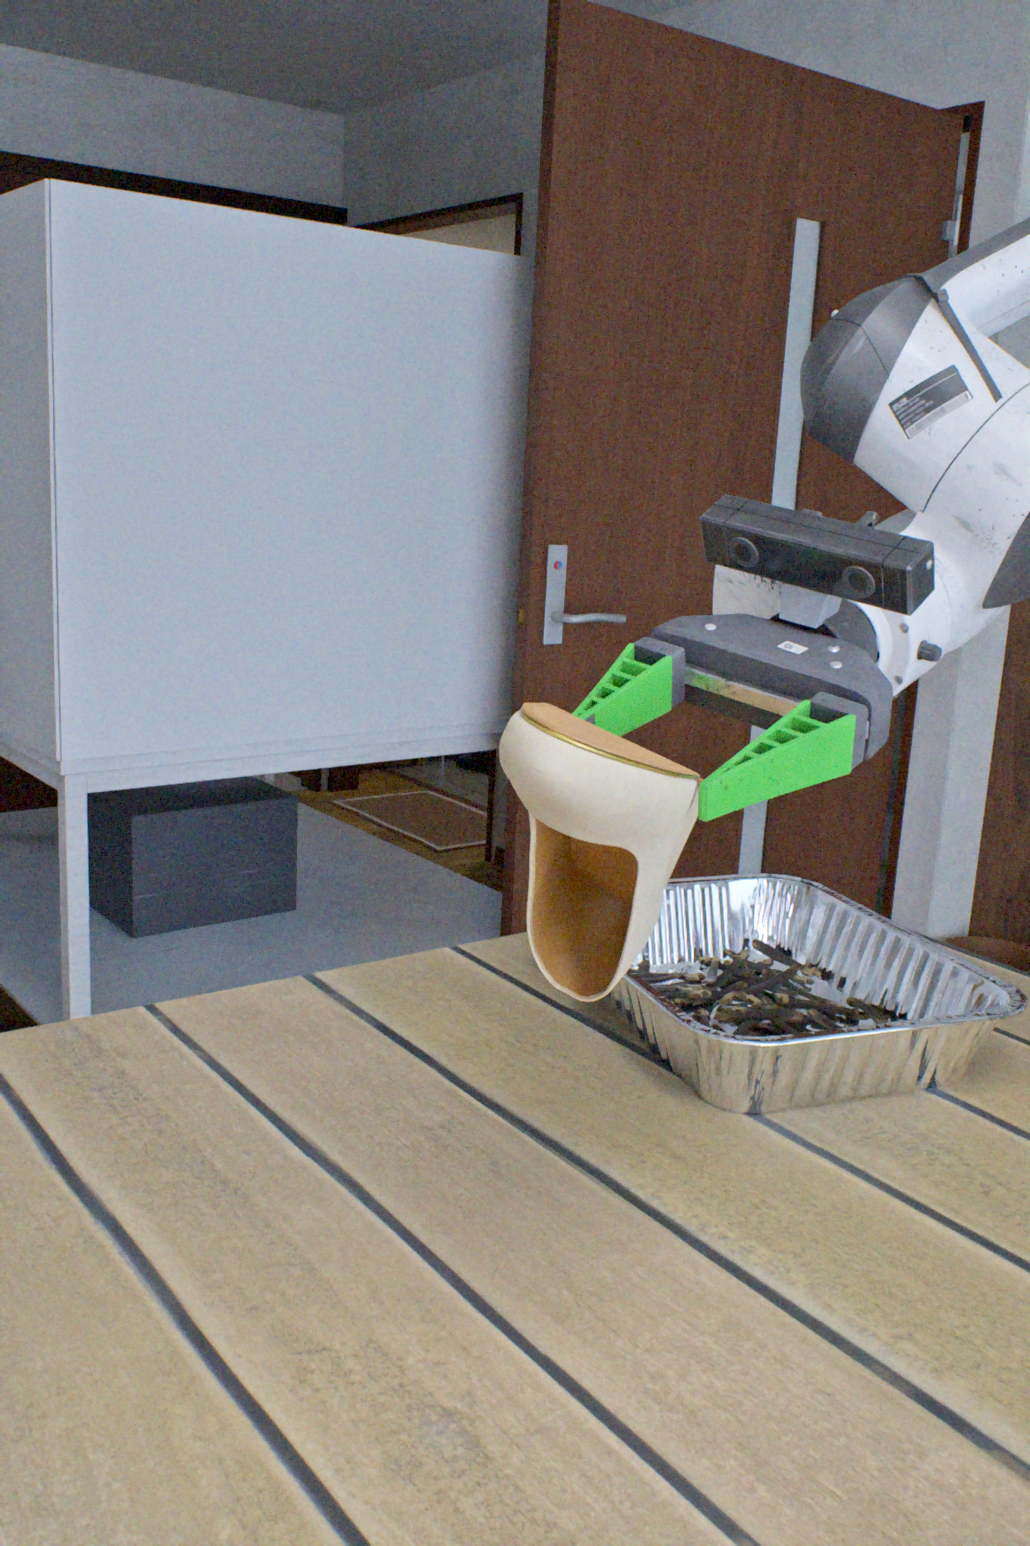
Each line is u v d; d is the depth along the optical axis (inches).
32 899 124.74
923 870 122.00
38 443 82.24
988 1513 21.81
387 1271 27.51
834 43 121.43
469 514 99.70
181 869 117.69
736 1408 23.99
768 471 106.41
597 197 91.71
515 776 22.19
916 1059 36.18
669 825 24.26
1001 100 109.01
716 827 111.23
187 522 86.70
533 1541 20.78
